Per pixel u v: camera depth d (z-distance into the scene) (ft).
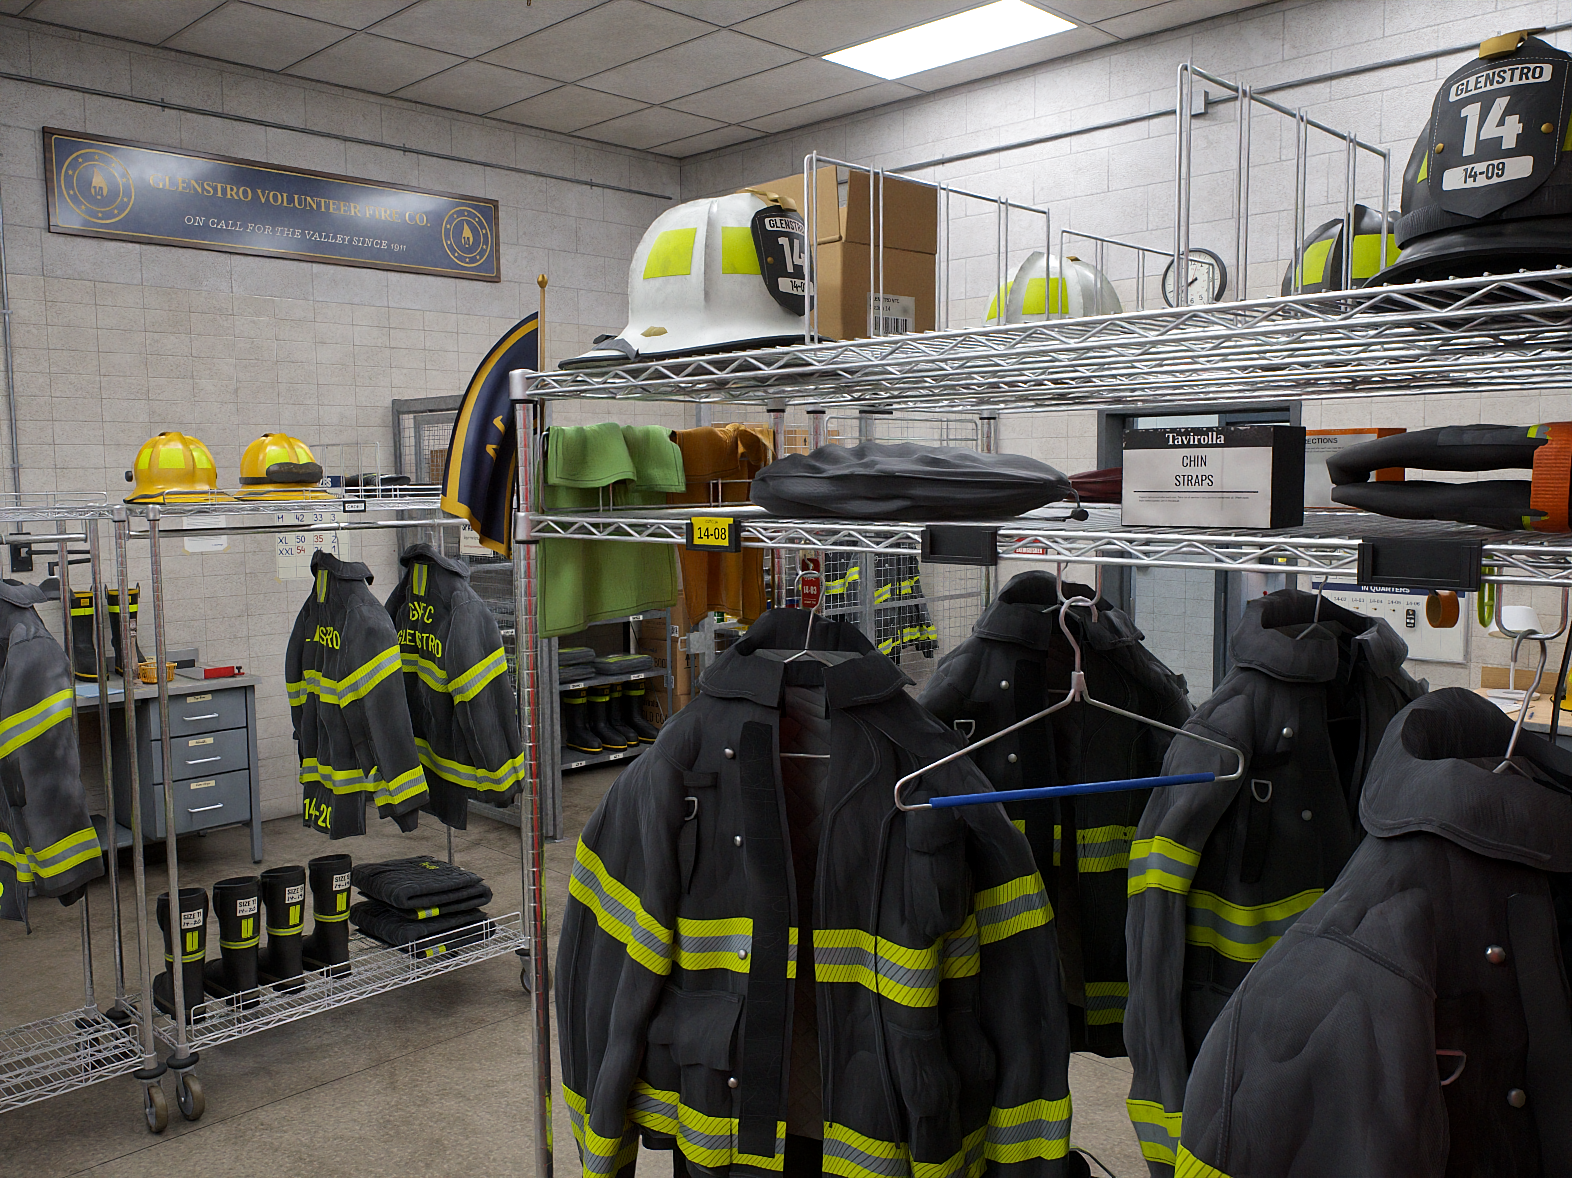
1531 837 3.346
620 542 6.323
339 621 13.659
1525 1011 3.354
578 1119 6.291
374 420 23.931
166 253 21.173
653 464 6.317
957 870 5.842
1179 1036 5.917
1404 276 3.856
